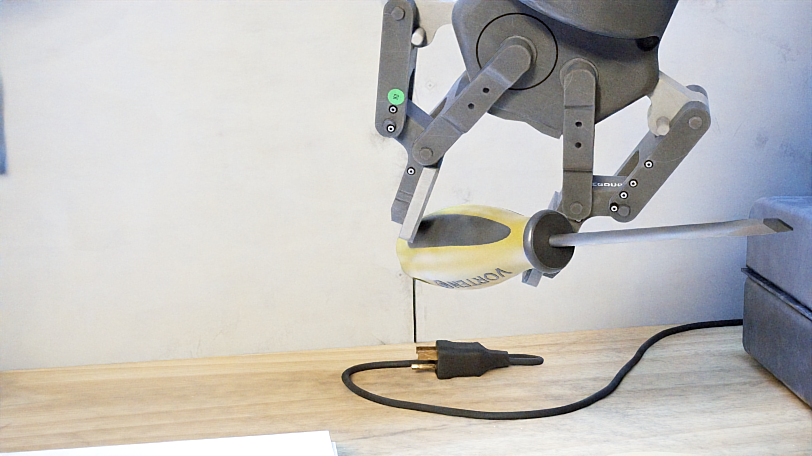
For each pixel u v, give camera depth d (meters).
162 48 1.038
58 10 1.019
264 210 1.079
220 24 1.042
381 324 1.117
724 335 1.117
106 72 1.035
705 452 0.858
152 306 1.080
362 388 1.002
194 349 1.094
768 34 1.121
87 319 1.073
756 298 1.005
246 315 1.095
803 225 0.910
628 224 1.135
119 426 0.930
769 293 0.983
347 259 1.100
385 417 0.938
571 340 1.114
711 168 1.138
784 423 0.906
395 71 0.502
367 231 1.098
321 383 1.016
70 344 1.075
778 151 1.145
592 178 0.511
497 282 0.531
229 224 1.077
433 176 0.522
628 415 0.930
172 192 1.063
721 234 0.425
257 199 1.076
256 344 1.102
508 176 1.108
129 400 0.985
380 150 1.085
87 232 1.058
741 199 1.148
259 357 1.086
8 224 1.046
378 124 0.514
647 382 1.000
